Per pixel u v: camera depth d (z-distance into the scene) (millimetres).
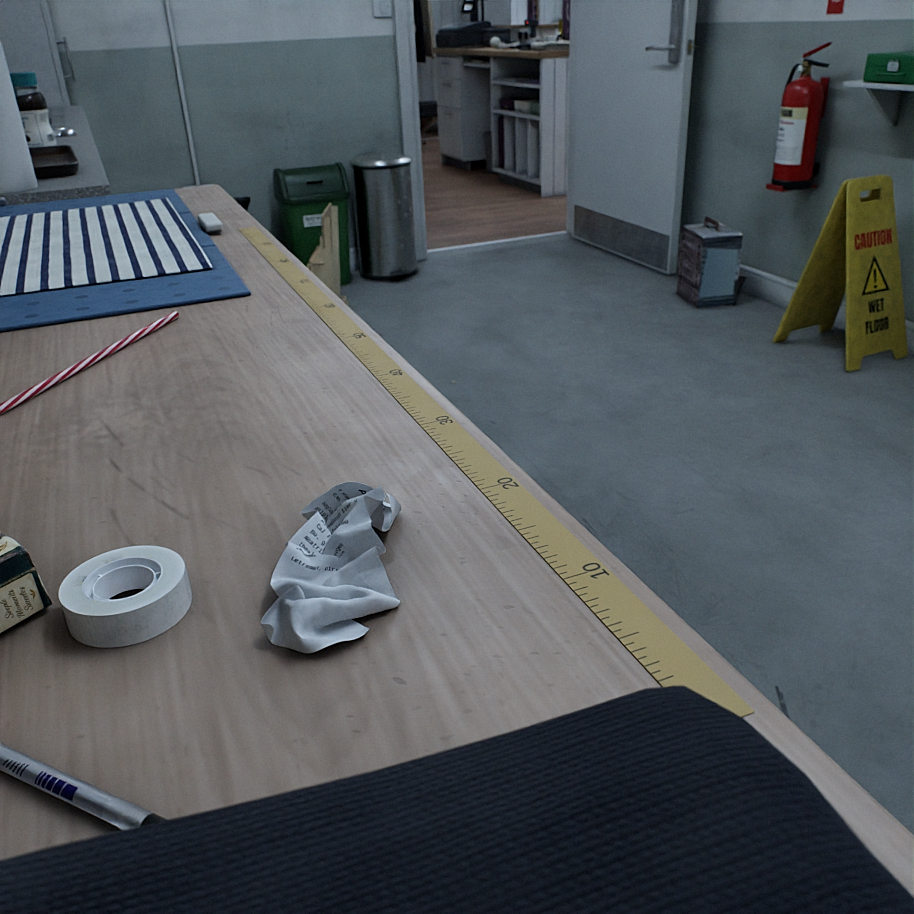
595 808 182
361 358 703
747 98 3594
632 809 182
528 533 457
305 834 188
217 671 370
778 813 179
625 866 169
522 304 3801
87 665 377
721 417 2681
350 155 4210
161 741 335
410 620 396
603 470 2403
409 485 511
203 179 3994
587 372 3057
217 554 452
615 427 2647
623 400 2827
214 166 3989
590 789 188
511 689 353
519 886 167
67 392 664
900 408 2689
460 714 342
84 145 2024
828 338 3269
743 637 1747
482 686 356
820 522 2120
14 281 934
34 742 337
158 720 345
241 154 4014
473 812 188
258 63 3884
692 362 3104
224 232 1158
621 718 211
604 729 208
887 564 1952
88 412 628
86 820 303
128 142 3811
